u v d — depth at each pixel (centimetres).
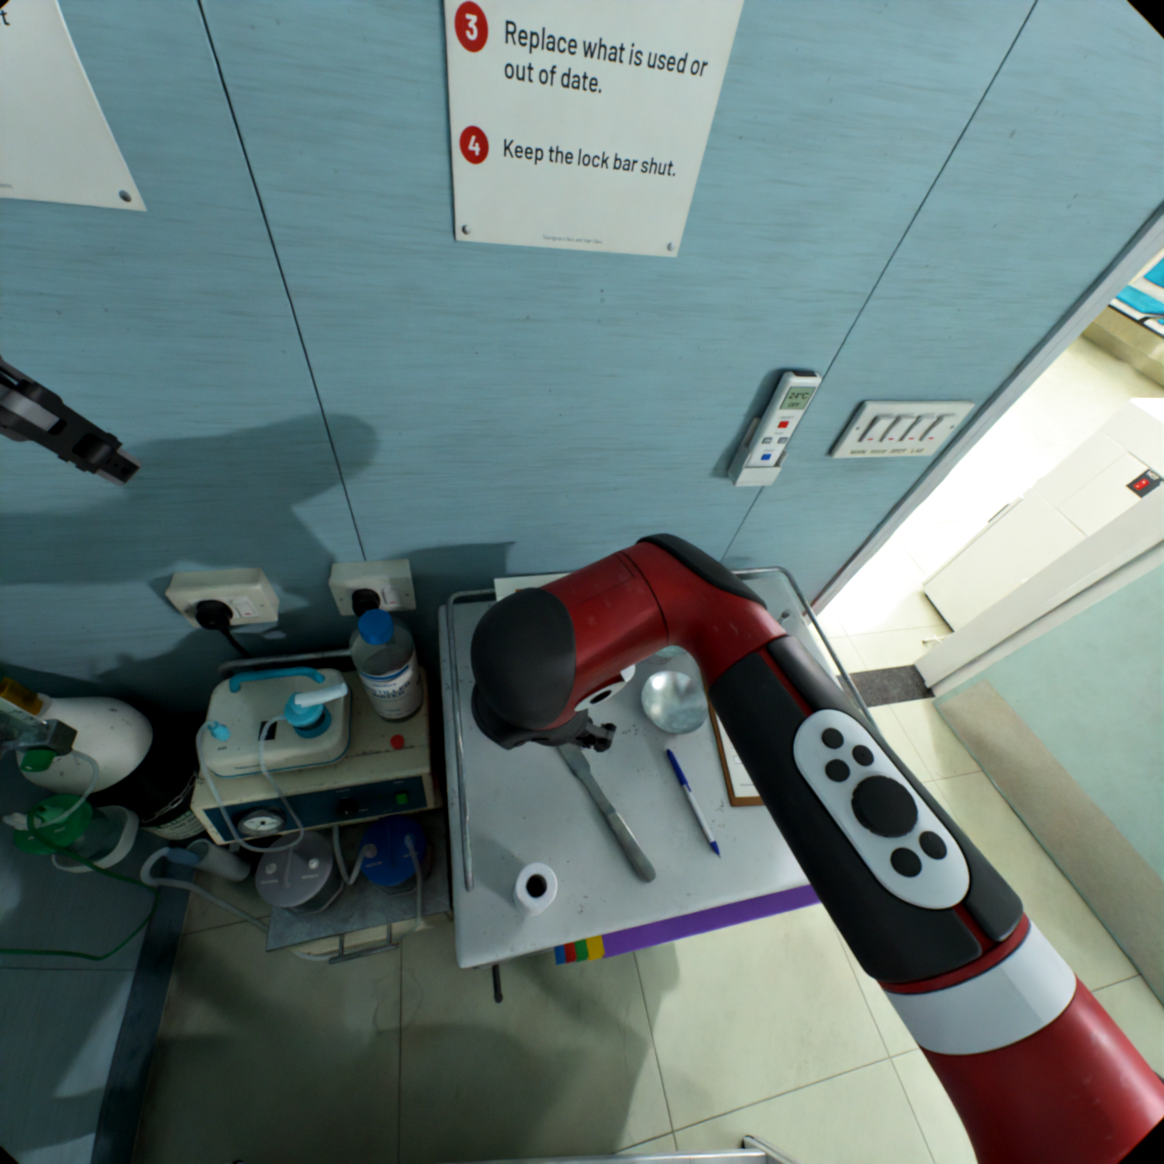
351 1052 118.5
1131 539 141.1
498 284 48.7
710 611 35.6
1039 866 166.3
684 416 65.7
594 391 60.1
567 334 54.0
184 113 36.3
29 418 26.1
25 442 52.2
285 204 41.1
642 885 61.9
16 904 84.7
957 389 71.5
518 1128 114.8
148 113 36.0
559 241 46.5
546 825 64.6
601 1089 120.3
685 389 62.4
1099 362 427.8
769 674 32.5
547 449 65.6
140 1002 111.4
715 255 50.5
